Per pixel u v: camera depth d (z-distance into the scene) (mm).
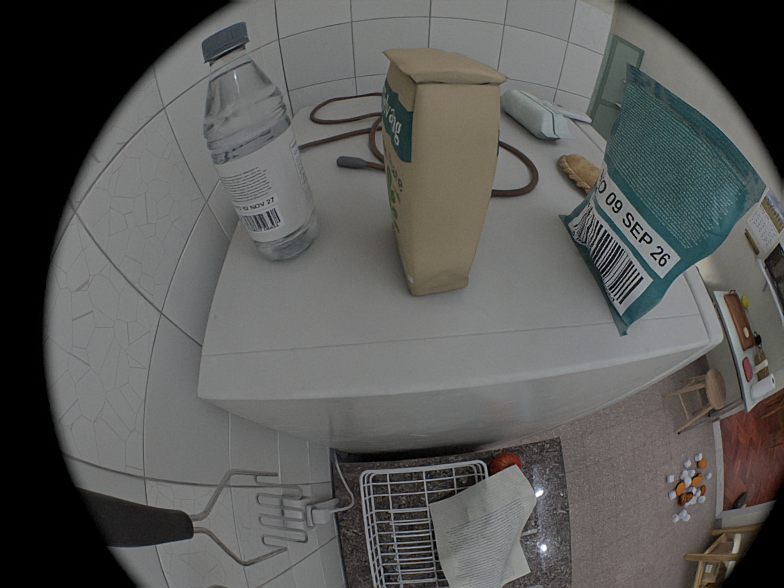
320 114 396
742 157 59
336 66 396
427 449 831
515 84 469
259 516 232
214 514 211
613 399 478
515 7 267
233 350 212
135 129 92
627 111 143
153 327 178
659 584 994
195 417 230
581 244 265
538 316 233
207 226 263
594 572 1167
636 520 1299
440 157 121
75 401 68
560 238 272
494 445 1139
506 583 556
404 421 321
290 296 234
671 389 1690
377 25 317
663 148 124
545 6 247
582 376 236
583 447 1542
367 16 290
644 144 141
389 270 247
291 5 209
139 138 104
